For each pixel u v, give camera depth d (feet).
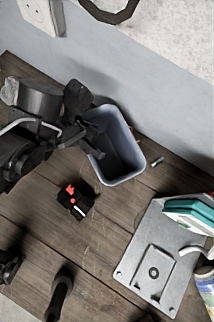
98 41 1.335
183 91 1.296
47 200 1.833
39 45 1.776
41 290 1.653
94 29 1.269
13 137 0.765
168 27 0.998
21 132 0.871
